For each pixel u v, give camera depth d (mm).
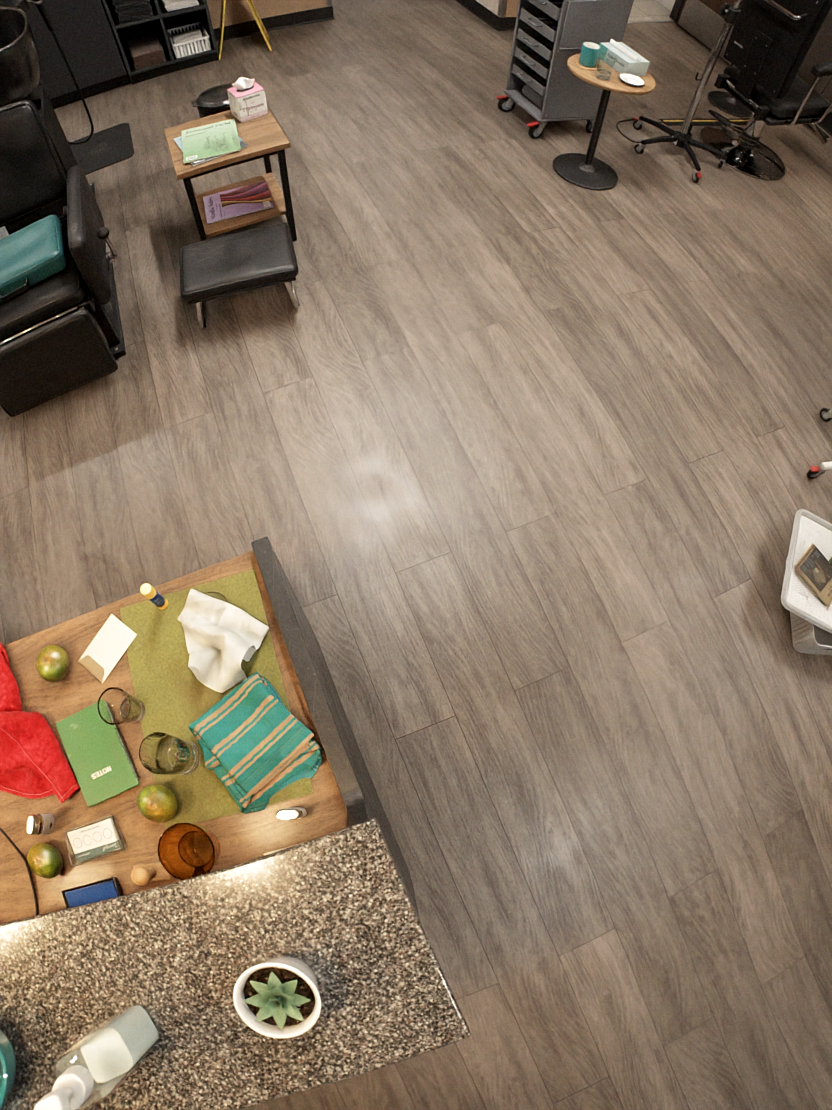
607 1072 1321
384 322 2197
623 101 2962
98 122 2859
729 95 3089
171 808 871
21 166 1662
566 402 2082
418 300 2239
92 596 1817
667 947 1458
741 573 1868
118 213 2480
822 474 2014
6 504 1929
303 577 1849
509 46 3207
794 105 2324
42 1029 535
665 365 2159
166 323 2203
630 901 1516
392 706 1719
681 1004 1388
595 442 2028
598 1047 1351
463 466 1986
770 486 1987
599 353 2167
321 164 2577
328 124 2729
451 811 1617
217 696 973
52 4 2455
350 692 1731
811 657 1766
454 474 1975
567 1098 1297
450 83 2939
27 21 1643
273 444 2008
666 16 3602
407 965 586
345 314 2210
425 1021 561
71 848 874
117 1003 553
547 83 2353
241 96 1829
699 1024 1362
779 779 1628
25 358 1784
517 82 2644
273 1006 506
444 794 1634
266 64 3063
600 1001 1406
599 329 2210
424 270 2299
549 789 1638
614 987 1420
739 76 2360
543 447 2016
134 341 2174
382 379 2103
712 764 1653
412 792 1635
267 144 1872
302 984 536
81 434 2026
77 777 908
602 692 1735
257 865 624
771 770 1639
